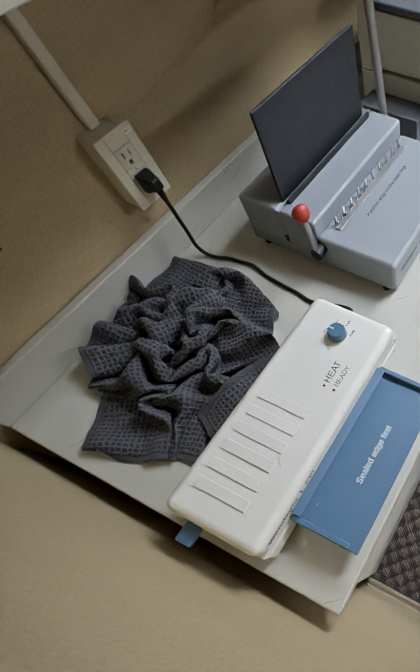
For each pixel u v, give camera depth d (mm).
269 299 720
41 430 605
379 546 942
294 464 498
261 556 483
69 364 649
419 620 1036
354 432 567
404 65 875
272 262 758
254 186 697
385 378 606
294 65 852
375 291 733
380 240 688
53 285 598
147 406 595
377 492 531
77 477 654
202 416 610
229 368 651
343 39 653
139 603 336
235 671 308
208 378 604
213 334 648
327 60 638
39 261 568
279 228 715
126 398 627
